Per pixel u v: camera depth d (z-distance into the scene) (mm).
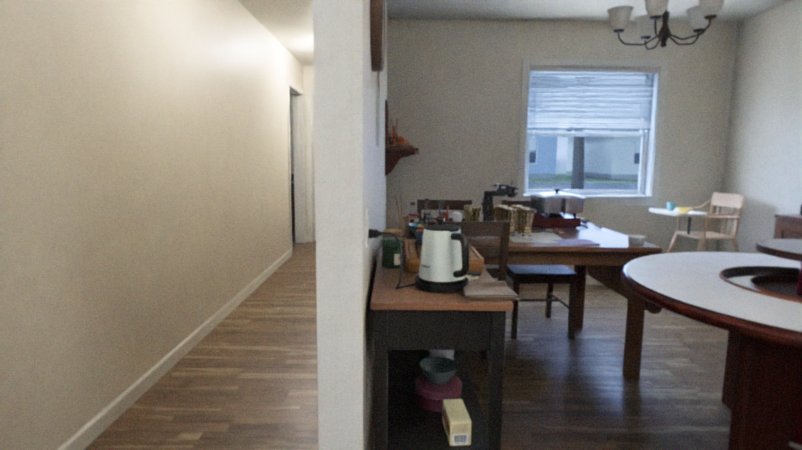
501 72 4372
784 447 1749
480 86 4388
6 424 1581
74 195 1907
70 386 1893
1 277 1556
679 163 4482
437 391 1668
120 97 2220
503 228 2327
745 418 1609
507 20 4313
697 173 4494
